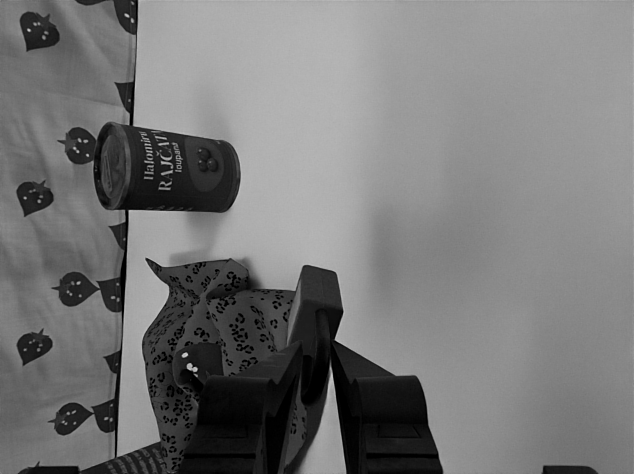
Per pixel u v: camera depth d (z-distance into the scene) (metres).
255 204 0.410
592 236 0.218
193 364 0.397
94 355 0.626
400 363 0.300
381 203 0.308
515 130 0.242
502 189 0.248
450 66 0.268
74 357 0.606
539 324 0.236
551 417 0.234
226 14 0.435
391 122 0.300
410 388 0.130
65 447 0.627
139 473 0.474
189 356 0.399
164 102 0.532
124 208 0.376
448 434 0.276
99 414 0.661
